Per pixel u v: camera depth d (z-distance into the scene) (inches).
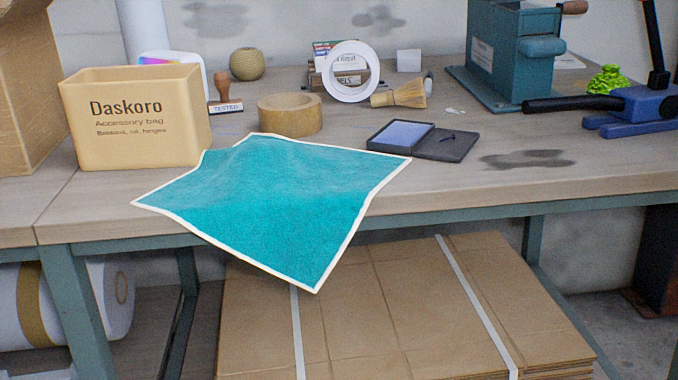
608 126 32.96
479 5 43.47
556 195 28.82
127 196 29.25
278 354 44.75
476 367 42.42
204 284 61.36
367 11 52.83
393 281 52.88
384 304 49.83
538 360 42.75
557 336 45.03
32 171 32.63
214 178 30.19
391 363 43.24
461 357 43.44
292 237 28.12
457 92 43.08
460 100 41.23
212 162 31.61
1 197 29.91
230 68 49.09
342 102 42.23
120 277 53.90
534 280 51.93
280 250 28.33
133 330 54.93
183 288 60.25
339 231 28.14
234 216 27.41
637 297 67.55
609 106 33.06
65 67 52.50
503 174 29.39
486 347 44.30
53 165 33.66
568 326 46.03
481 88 42.63
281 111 34.93
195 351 51.78
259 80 49.30
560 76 45.68
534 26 36.55
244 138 35.95
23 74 32.66
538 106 31.93
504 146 32.84
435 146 33.06
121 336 52.64
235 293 52.41
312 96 37.42
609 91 36.36
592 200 30.77
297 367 43.27
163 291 60.56
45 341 49.95
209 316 56.30
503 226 64.32
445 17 53.72
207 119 34.63
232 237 27.64
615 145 32.15
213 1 51.22
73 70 52.68
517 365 42.39
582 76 45.36
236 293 52.40
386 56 54.80
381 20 53.29
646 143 32.19
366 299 50.61
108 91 30.52
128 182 30.86
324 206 27.68
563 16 54.71
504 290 50.79
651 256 64.72
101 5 50.50
